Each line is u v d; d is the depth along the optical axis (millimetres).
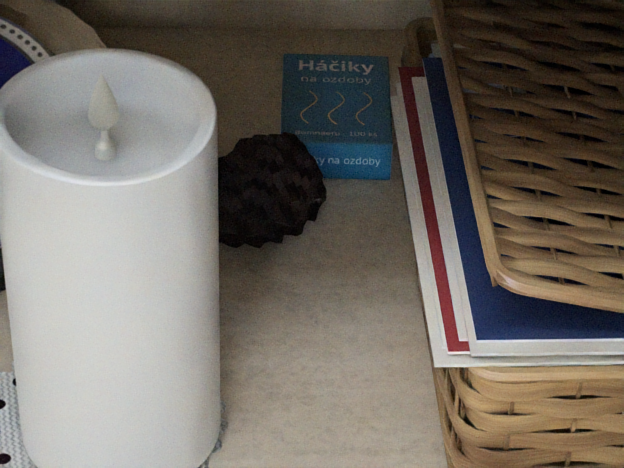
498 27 867
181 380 728
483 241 708
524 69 891
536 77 833
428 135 844
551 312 734
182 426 744
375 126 960
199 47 1068
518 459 746
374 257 905
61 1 1073
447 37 835
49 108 713
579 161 826
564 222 786
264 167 876
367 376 831
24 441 770
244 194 878
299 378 828
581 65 854
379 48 1074
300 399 816
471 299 739
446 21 849
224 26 1088
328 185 956
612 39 884
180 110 711
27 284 695
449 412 773
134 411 724
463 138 766
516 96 816
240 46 1071
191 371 730
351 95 985
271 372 831
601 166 823
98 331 695
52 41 978
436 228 787
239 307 869
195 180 675
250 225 885
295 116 965
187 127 707
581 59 862
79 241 668
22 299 704
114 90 720
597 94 838
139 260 677
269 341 849
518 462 748
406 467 783
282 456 786
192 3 1077
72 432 733
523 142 784
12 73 958
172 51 1063
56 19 987
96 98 678
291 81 994
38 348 713
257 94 1028
